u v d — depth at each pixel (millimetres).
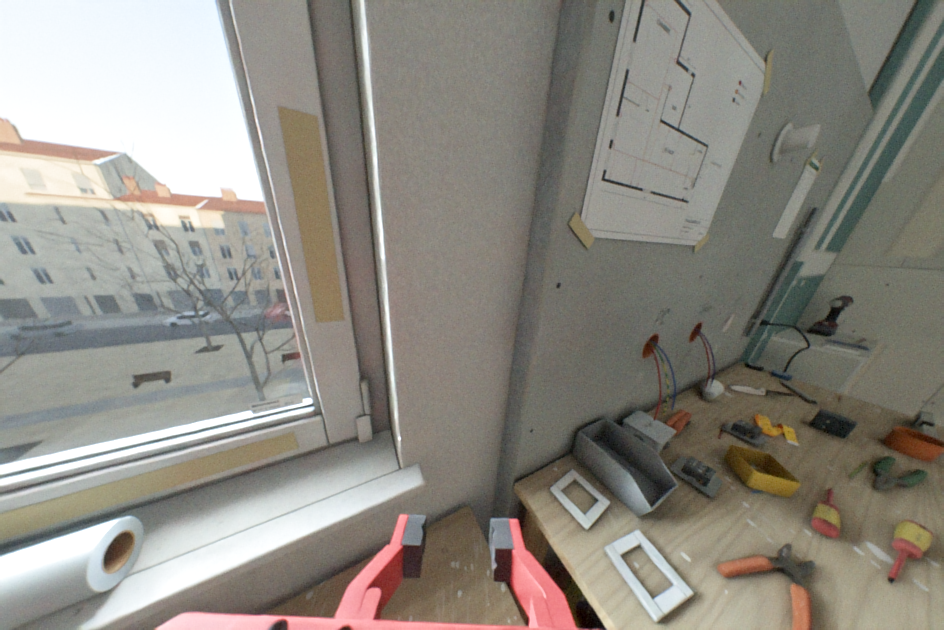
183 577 268
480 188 303
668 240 435
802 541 399
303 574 389
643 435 561
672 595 323
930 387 1155
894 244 1189
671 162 361
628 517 422
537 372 389
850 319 1319
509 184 320
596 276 374
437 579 404
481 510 586
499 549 105
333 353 367
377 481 384
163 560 281
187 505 338
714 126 381
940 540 409
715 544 389
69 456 291
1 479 266
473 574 412
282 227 287
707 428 646
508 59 267
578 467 514
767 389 850
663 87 302
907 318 1183
